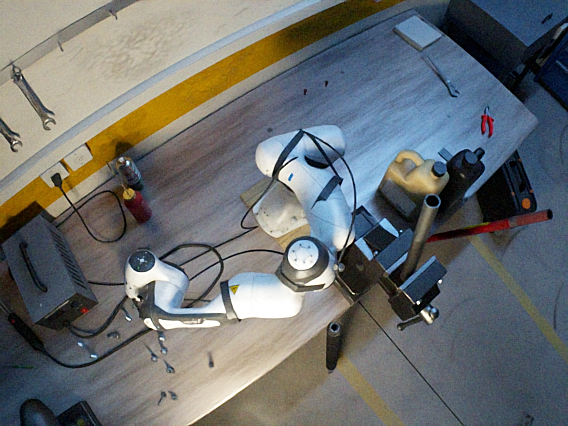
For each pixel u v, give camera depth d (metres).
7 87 0.840
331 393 1.928
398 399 1.907
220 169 1.458
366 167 1.470
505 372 1.938
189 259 1.319
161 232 1.356
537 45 1.923
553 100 2.792
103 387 1.132
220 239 1.350
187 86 1.350
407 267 1.010
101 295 1.260
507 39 1.828
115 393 1.127
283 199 1.273
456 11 2.012
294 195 1.228
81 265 1.300
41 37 0.810
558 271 2.185
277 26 1.335
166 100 1.335
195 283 1.287
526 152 2.555
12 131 0.955
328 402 1.908
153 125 1.391
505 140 1.542
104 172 1.398
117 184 1.430
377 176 1.455
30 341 1.138
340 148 1.058
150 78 1.193
